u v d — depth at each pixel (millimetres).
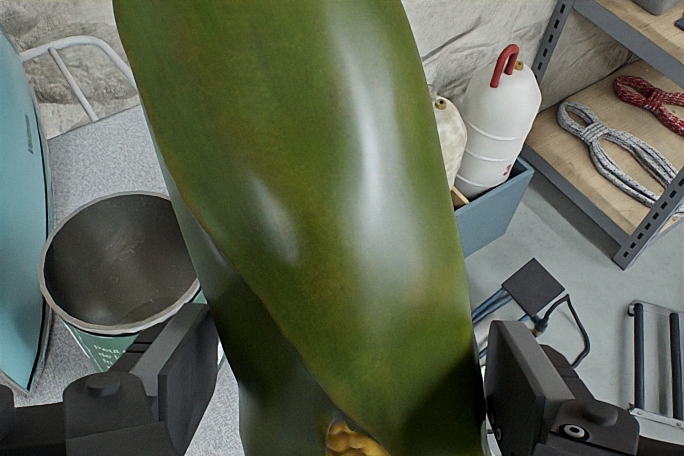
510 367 121
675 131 1632
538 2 1269
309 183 105
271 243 107
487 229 1429
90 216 299
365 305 109
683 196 1256
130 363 116
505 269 1472
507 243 1517
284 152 104
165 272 359
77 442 74
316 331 109
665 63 1162
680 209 1450
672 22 1206
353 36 107
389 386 115
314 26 104
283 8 103
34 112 447
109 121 470
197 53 104
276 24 103
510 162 1271
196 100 106
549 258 1500
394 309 112
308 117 104
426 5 1060
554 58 1492
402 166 112
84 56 742
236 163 105
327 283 107
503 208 1391
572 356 1352
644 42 1179
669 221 1463
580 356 1344
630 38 1201
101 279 334
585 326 1398
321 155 105
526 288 1245
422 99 120
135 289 363
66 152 449
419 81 120
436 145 124
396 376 116
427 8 1067
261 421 123
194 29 104
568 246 1524
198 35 104
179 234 322
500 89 1142
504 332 130
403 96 114
